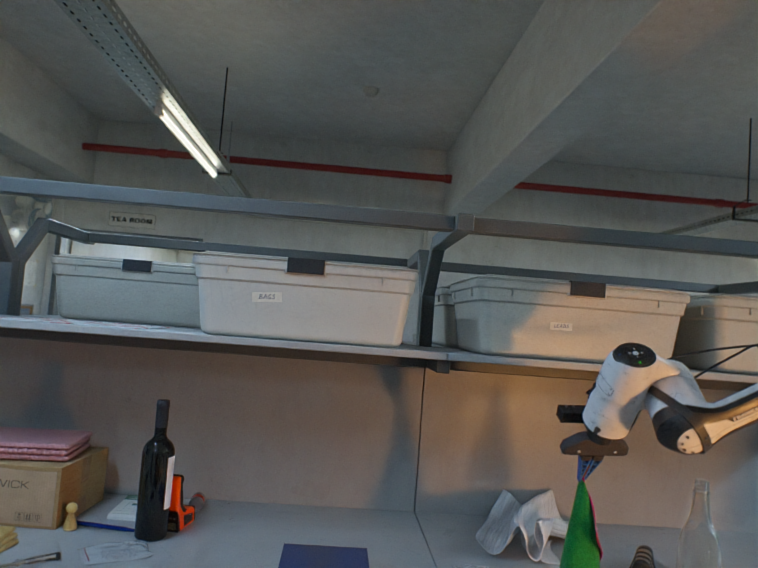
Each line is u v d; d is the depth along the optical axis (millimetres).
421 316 1932
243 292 1525
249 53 3787
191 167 5400
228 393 1865
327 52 3688
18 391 1831
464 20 3184
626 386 1095
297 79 4140
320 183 5456
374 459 1878
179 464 1844
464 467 1892
